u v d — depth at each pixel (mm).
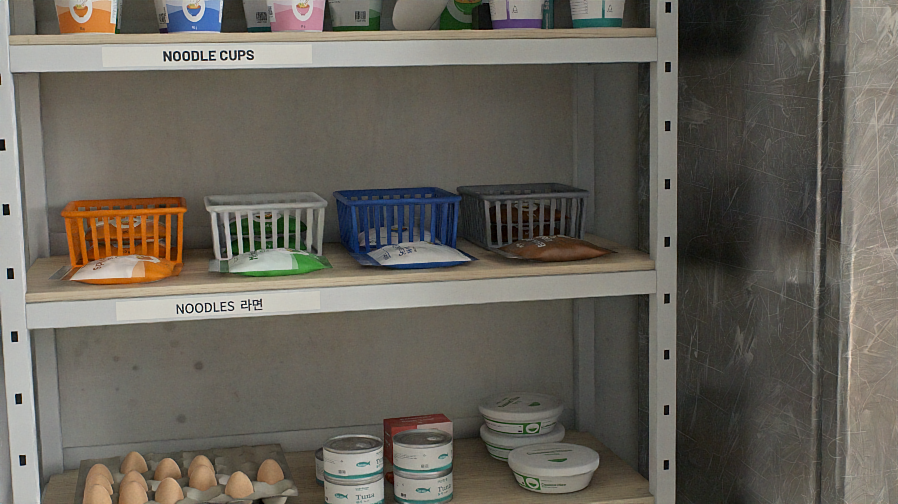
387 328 2090
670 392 1791
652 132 1755
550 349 2155
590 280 1745
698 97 1828
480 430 2023
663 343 1779
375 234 1910
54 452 1965
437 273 1703
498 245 1902
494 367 2138
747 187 1687
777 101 1592
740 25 1684
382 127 2045
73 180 1954
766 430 1666
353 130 2036
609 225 2149
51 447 1963
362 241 1899
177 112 1974
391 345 2095
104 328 1992
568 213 2112
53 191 1950
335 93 2022
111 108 1952
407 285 1691
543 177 2113
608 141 2130
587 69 2068
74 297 1606
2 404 1817
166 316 1628
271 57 1615
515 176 2103
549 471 1813
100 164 1959
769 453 1660
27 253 1953
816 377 1536
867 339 1471
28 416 1607
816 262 1518
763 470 1680
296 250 1753
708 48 1787
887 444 1495
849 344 1468
